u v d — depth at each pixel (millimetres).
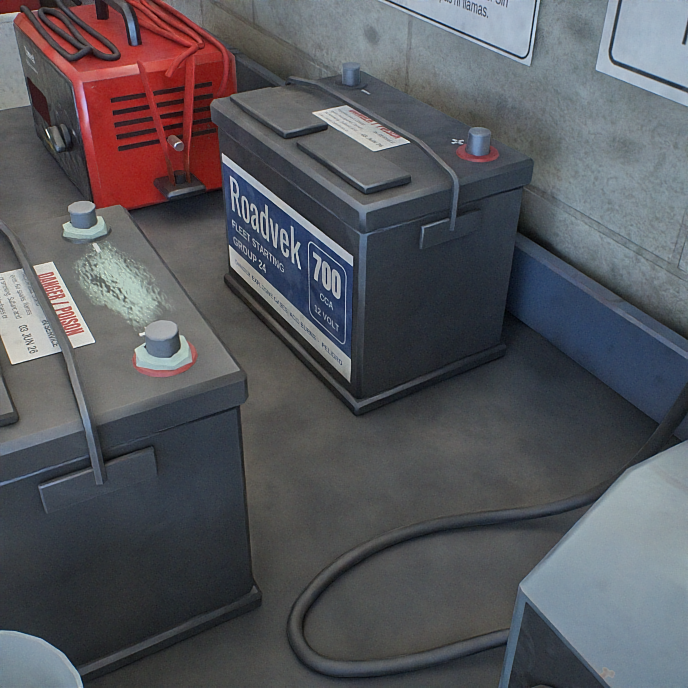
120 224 596
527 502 663
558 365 806
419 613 579
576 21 739
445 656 541
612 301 751
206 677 538
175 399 448
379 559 615
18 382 452
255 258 827
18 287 526
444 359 772
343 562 601
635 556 390
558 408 755
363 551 610
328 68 1131
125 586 509
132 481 460
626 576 389
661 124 693
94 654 528
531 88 810
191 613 553
